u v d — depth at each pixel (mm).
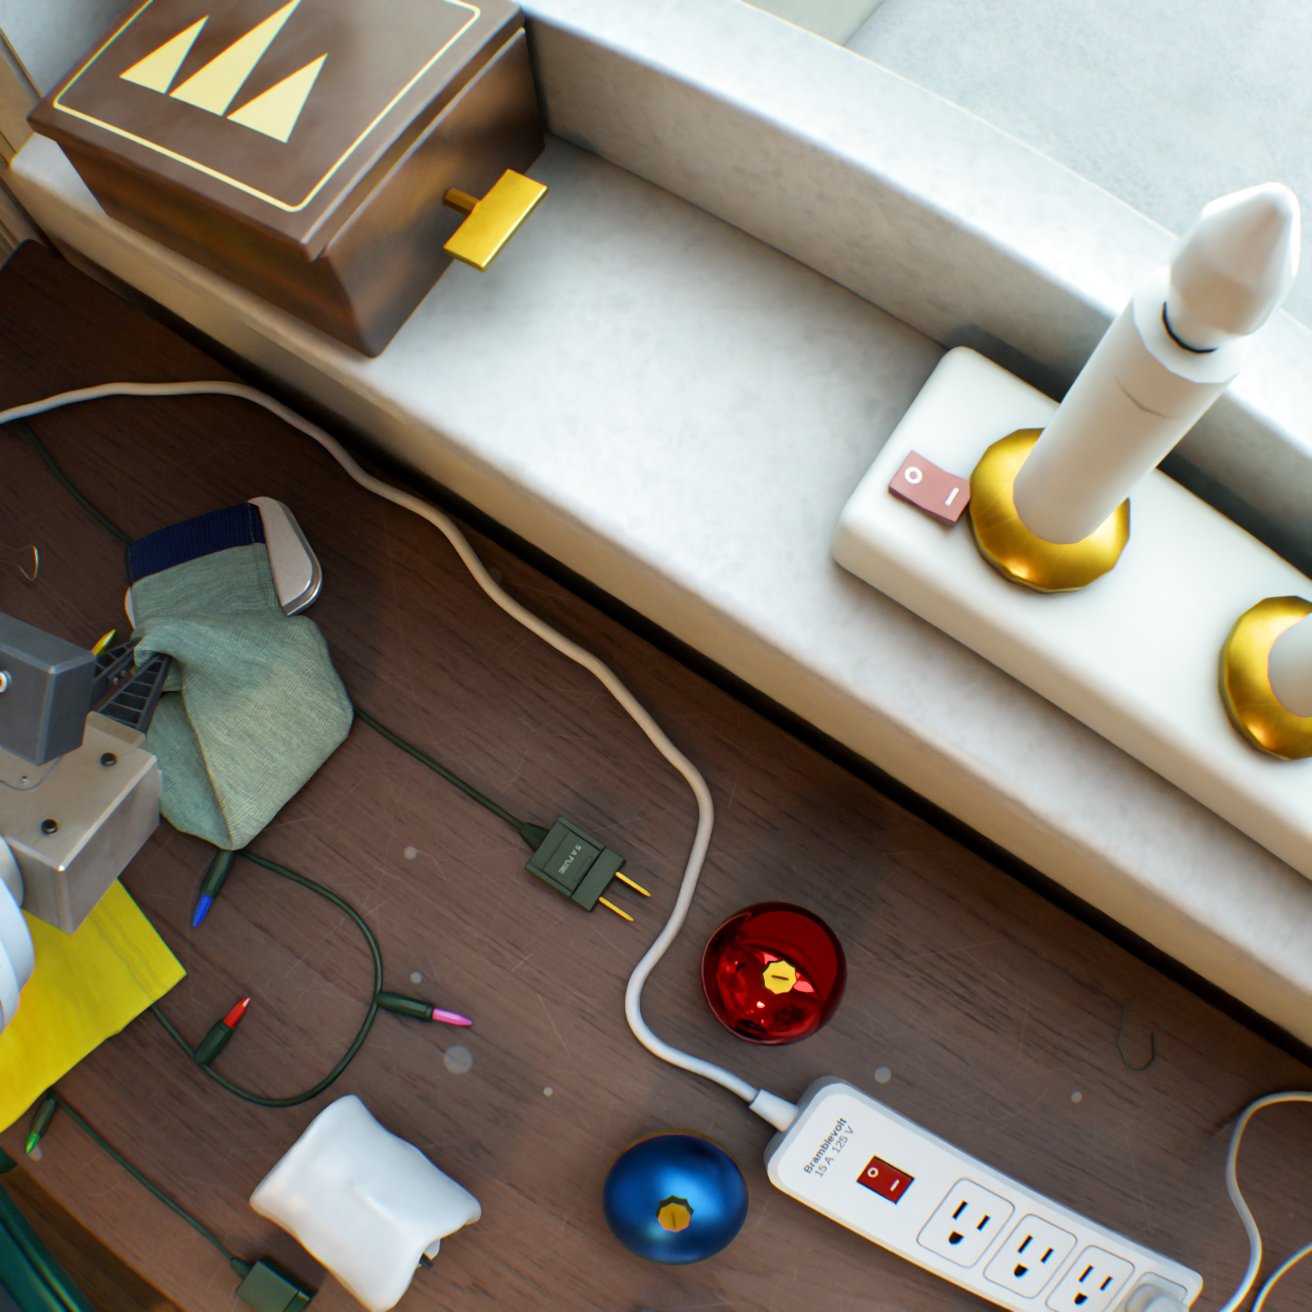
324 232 280
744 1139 493
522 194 323
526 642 544
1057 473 253
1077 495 253
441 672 541
